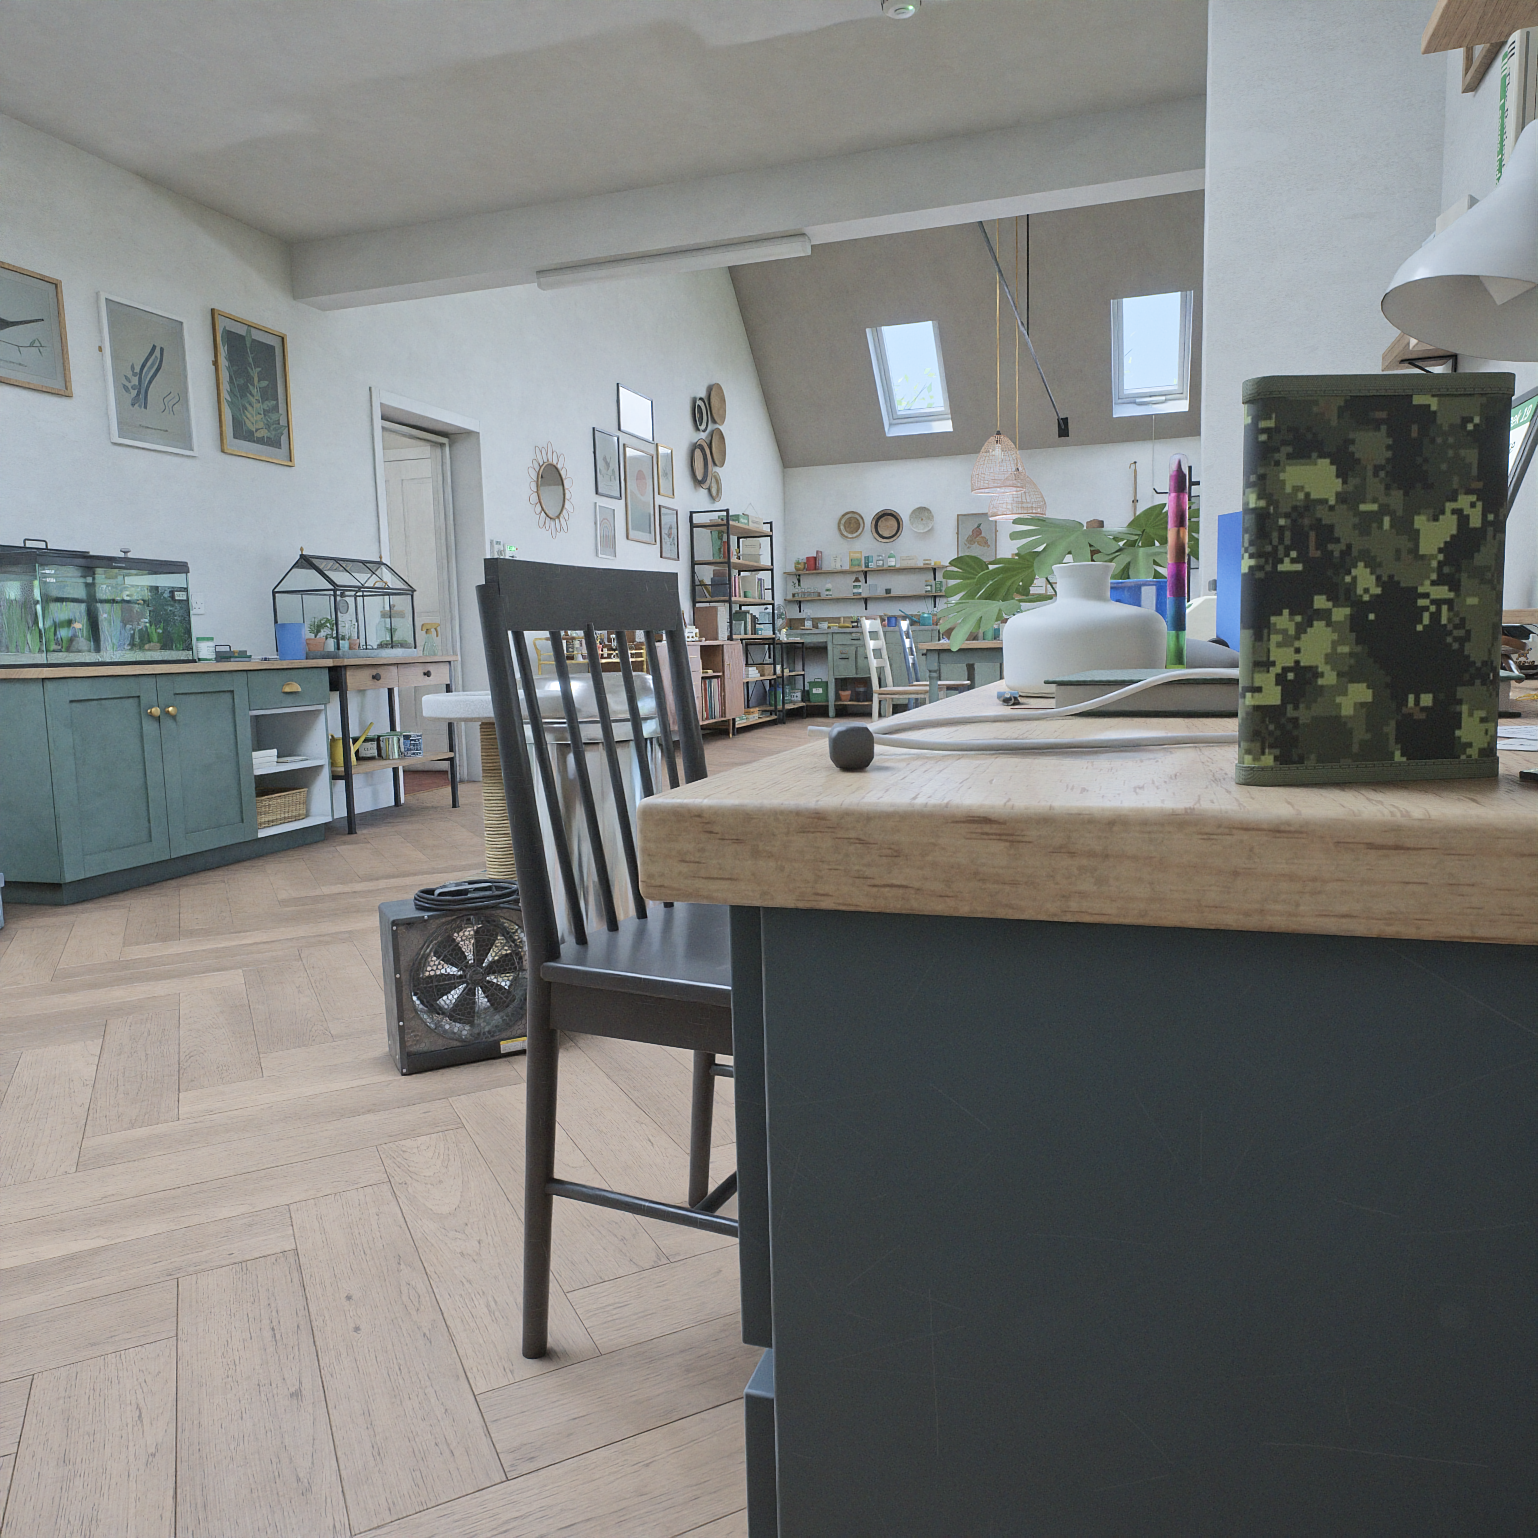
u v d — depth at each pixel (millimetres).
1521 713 538
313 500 5370
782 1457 353
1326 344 2381
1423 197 2301
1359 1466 300
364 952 3030
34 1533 1050
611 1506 1059
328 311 5462
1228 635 1366
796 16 3426
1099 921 287
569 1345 1302
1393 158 2310
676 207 4634
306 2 3292
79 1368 1289
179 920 3461
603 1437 1150
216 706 4256
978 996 318
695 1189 1605
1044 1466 327
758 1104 366
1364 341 2359
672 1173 1716
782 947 335
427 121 4040
